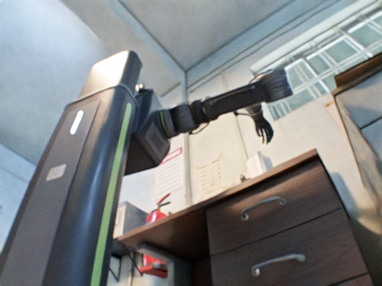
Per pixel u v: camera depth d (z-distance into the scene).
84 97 0.719
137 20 2.601
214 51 2.891
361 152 0.727
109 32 2.340
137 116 0.782
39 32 2.598
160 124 0.835
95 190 0.450
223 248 0.750
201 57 2.939
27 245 0.391
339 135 1.327
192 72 2.951
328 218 0.604
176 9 2.539
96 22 2.261
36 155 3.982
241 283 0.648
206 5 2.519
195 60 2.964
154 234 1.018
